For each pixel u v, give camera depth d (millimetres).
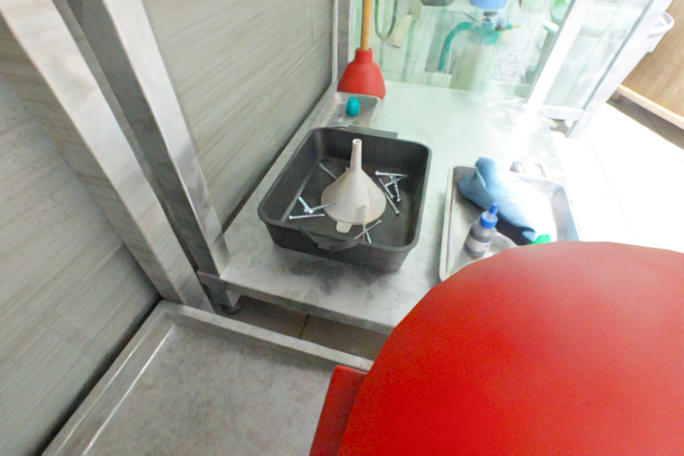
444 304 116
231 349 417
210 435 352
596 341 100
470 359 98
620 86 1080
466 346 101
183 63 408
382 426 89
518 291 115
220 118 506
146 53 279
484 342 102
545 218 502
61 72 223
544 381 92
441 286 126
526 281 119
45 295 305
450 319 109
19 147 262
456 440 84
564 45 771
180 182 357
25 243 280
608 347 99
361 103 848
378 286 475
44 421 334
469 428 85
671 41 948
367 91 848
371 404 95
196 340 424
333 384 108
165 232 353
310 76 843
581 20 733
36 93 225
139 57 273
